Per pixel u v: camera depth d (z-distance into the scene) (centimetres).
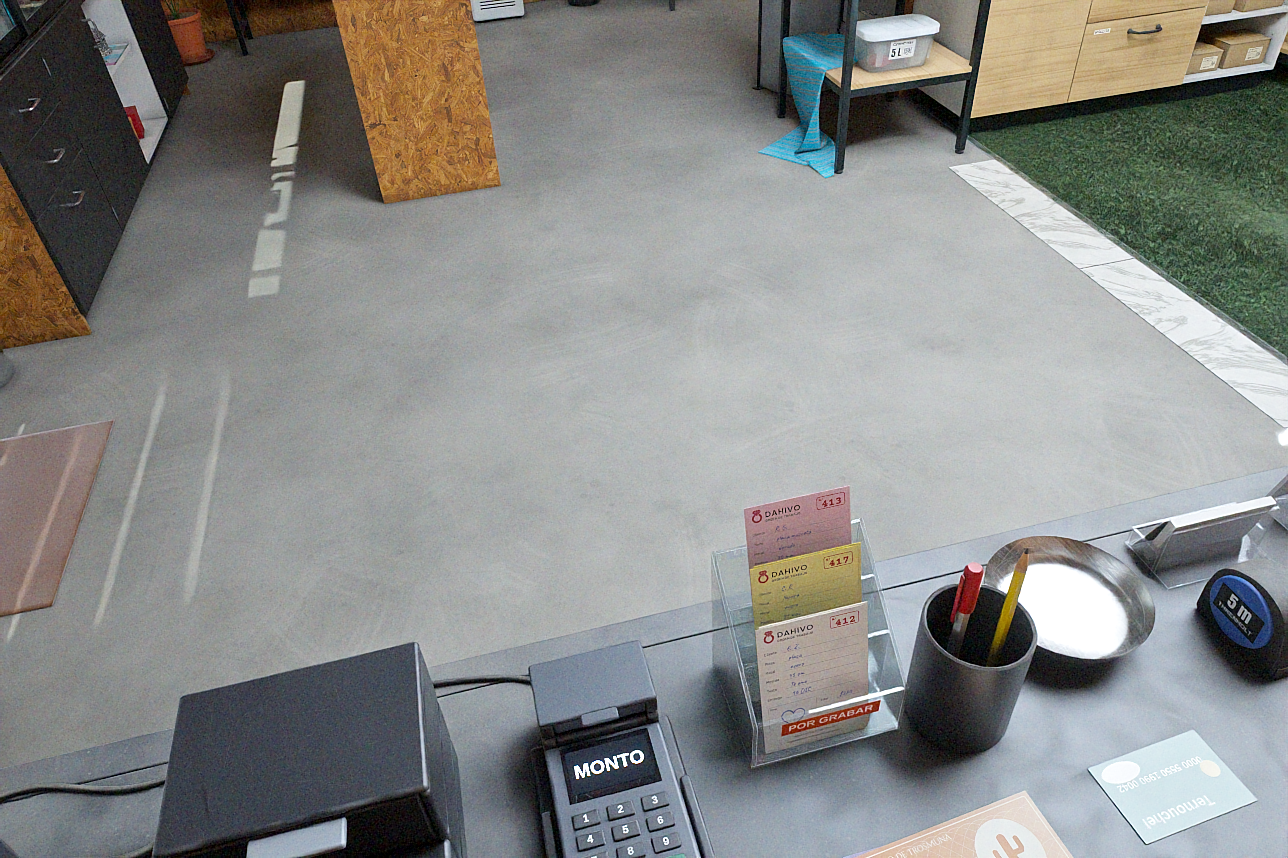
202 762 49.7
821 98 418.9
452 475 230.5
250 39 546.5
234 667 188.0
